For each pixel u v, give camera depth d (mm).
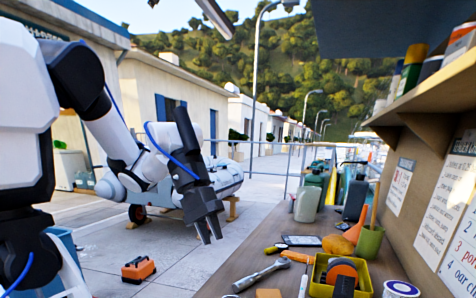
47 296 1458
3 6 3298
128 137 725
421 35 1064
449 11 865
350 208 1316
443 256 623
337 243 868
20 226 526
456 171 636
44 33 3774
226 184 3582
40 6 3425
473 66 278
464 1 802
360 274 807
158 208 4845
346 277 552
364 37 1110
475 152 567
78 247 3005
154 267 2561
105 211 4518
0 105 422
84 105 579
